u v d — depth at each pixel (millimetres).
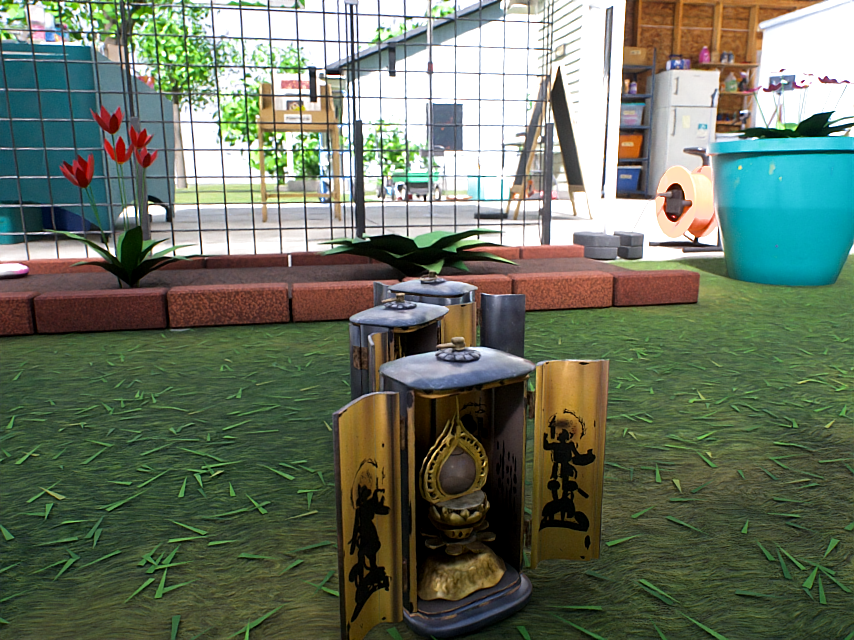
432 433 403
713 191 1649
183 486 538
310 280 1426
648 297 1297
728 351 948
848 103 6362
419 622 361
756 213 1515
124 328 1105
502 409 398
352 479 322
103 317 1095
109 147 1361
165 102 3936
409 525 354
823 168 1425
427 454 370
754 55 9341
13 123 2485
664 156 8689
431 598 372
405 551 360
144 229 1870
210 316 1130
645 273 1304
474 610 371
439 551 389
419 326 493
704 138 8682
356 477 326
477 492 388
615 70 1999
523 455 388
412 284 628
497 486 412
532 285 1242
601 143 7672
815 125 1496
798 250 1501
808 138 1408
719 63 9007
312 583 405
